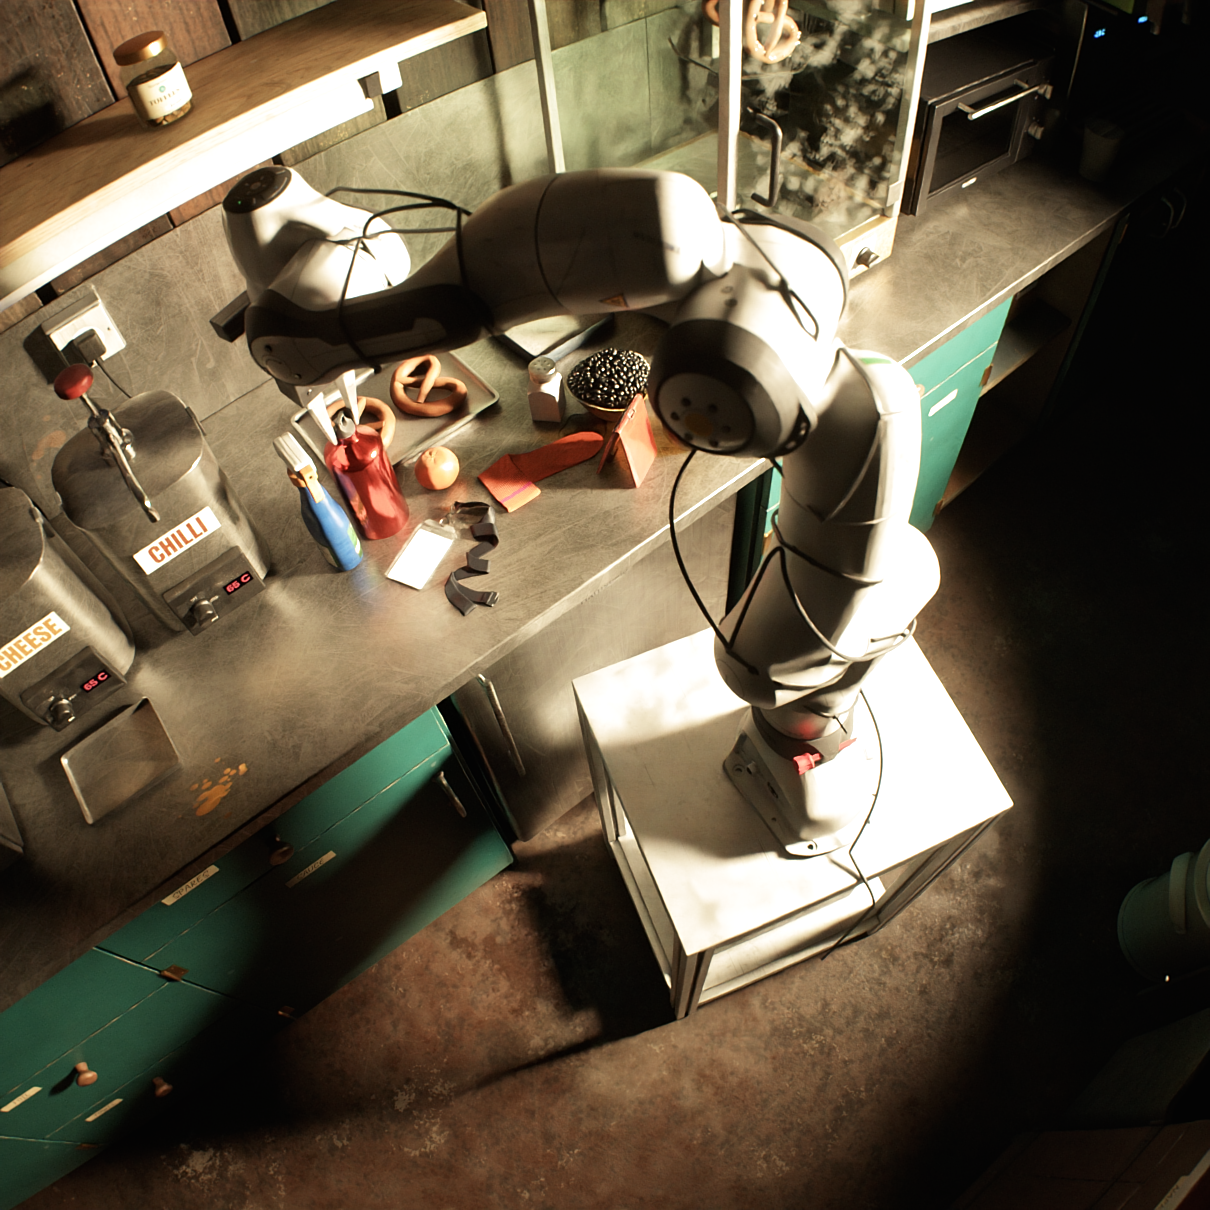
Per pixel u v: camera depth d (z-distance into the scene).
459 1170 1.559
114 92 0.968
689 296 0.618
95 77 0.934
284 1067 1.685
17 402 1.160
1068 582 2.125
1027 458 2.344
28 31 0.832
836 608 0.757
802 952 1.604
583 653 1.424
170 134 0.888
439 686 1.112
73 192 0.848
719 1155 1.537
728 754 1.137
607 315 1.425
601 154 1.556
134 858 1.019
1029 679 1.998
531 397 1.291
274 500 1.300
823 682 0.830
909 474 0.657
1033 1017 1.600
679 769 1.143
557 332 1.413
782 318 0.580
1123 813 1.799
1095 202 1.559
